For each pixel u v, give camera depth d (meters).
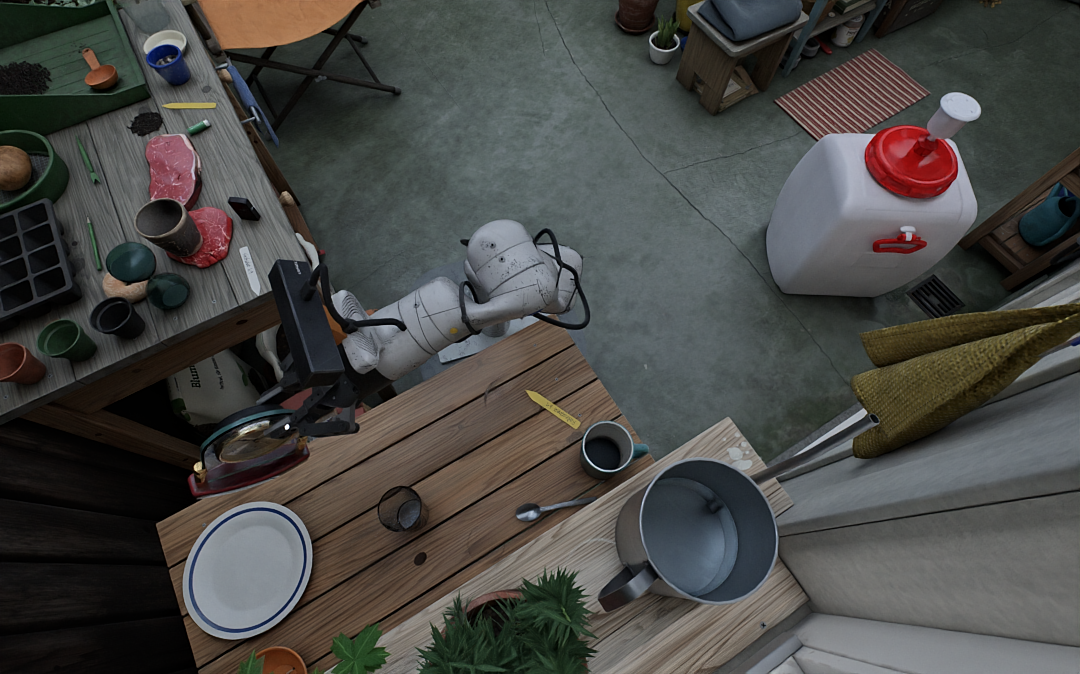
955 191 1.512
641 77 2.373
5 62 1.246
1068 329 0.409
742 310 1.902
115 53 1.262
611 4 2.572
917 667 0.366
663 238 2.024
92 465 1.133
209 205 1.091
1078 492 0.254
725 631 0.548
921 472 0.404
